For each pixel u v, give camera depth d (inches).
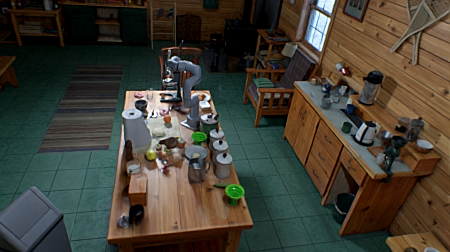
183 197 82.02
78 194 123.98
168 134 104.82
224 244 86.03
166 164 92.22
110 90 196.67
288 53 190.24
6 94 181.18
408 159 102.26
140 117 93.17
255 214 124.19
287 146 165.14
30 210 79.65
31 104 174.93
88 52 244.57
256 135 170.84
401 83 115.02
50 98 182.20
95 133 157.97
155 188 83.74
